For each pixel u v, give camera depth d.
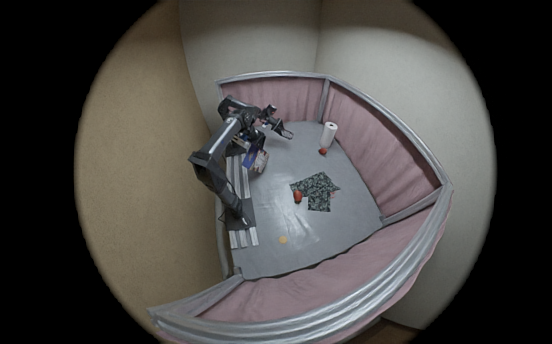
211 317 0.106
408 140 0.433
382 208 0.697
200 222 0.950
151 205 0.416
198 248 0.756
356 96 0.725
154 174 0.491
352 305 0.076
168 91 0.584
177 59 0.560
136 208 0.293
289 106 1.143
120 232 0.144
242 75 0.722
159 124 0.544
